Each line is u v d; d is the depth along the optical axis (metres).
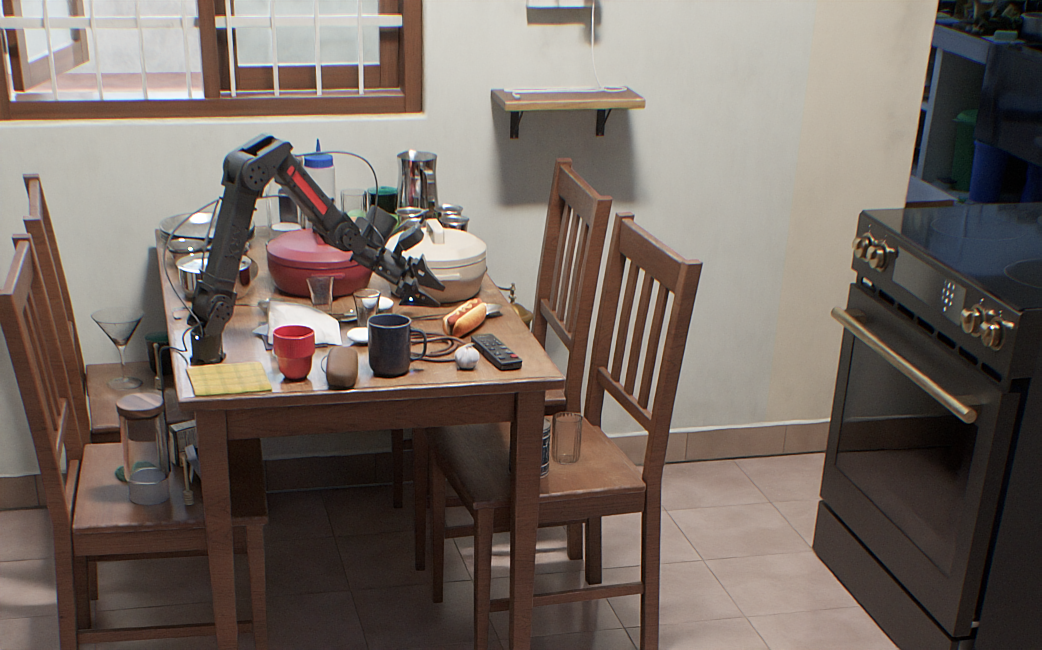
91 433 3.543
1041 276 3.168
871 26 4.044
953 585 3.324
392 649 3.570
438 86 3.877
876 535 3.671
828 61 4.064
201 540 3.149
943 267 3.255
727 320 4.368
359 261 3.153
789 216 4.254
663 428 3.266
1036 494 3.205
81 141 3.760
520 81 3.915
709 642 3.628
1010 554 3.268
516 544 3.210
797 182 4.210
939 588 3.387
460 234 3.444
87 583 3.563
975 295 3.137
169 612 3.699
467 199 4.035
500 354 3.054
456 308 3.368
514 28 3.848
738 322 4.379
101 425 3.530
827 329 4.452
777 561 4.003
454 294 3.382
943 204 4.718
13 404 4.043
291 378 2.957
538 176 4.046
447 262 3.330
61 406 3.269
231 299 2.998
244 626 3.266
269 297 3.406
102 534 3.106
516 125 3.932
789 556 4.030
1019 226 3.504
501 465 3.381
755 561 4.001
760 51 4.012
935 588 3.405
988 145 6.701
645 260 3.305
